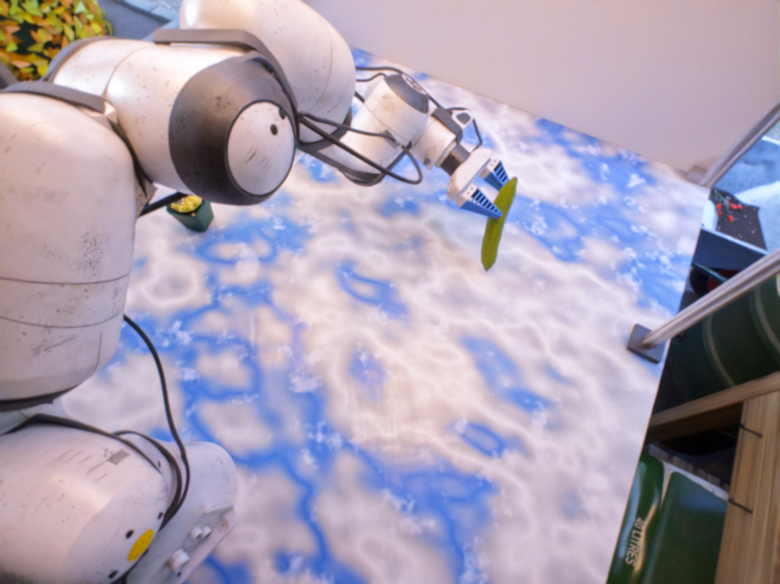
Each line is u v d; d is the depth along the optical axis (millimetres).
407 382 713
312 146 503
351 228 872
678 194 942
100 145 258
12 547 266
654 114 914
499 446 666
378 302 788
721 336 1122
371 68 657
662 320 784
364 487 632
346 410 687
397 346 745
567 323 776
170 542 517
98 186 259
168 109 269
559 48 909
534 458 658
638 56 844
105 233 270
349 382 711
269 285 800
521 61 975
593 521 617
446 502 624
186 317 763
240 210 889
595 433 679
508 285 813
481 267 832
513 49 962
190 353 729
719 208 1597
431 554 591
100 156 257
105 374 707
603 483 643
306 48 365
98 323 288
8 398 271
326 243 852
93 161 253
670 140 940
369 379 714
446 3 959
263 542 594
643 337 753
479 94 1100
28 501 274
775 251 497
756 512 698
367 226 876
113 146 268
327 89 410
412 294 798
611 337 764
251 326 757
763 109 805
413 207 904
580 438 675
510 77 1019
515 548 598
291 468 642
